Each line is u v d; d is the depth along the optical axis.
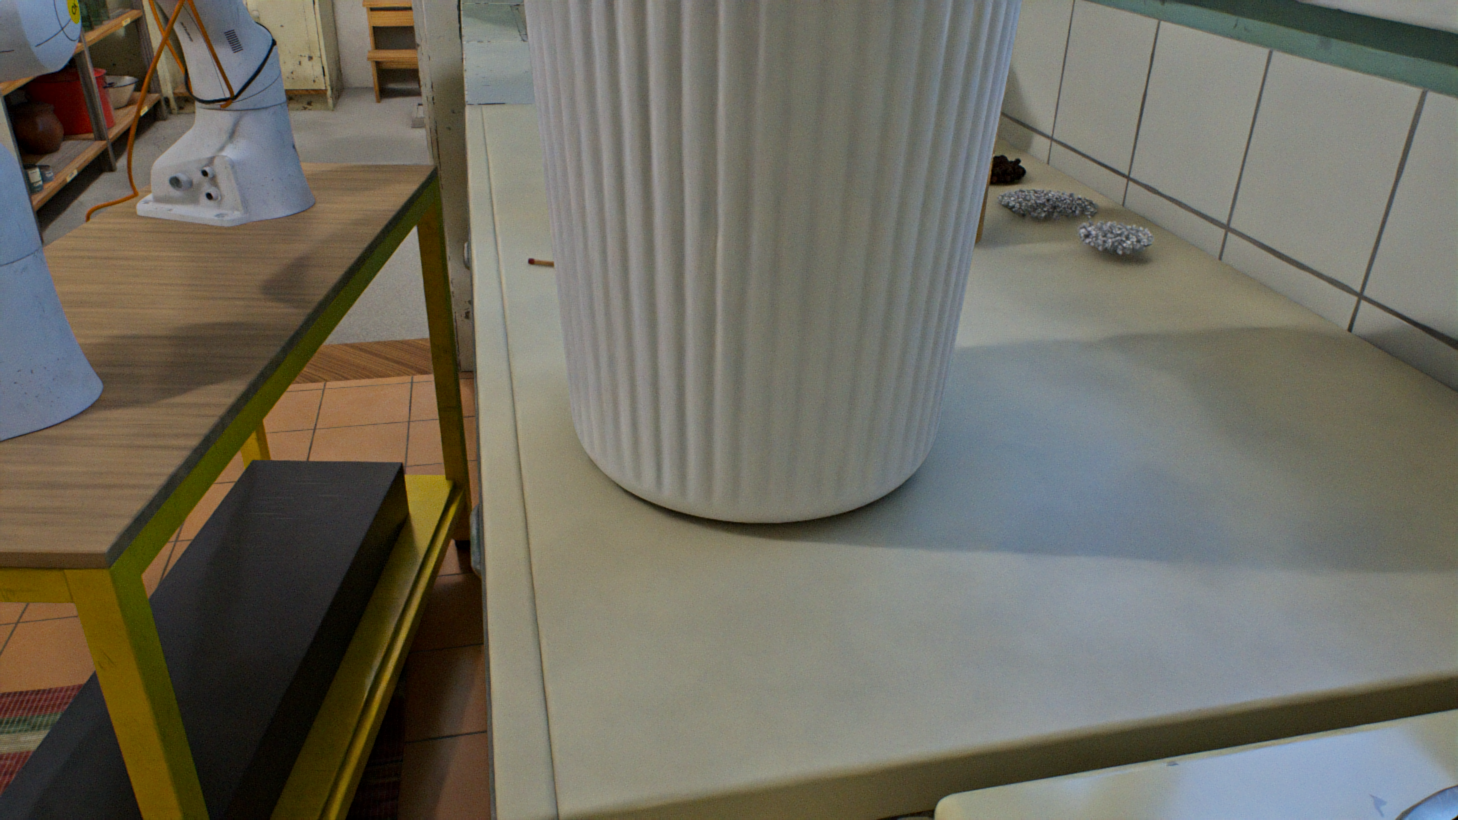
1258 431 0.624
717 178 0.426
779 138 0.416
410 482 1.905
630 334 0.480
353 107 5.161
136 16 4.526
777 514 0.509
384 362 2.676
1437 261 0.688
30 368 0.909
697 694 0.419
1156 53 0.953
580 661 0.434
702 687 0.423
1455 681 0.444
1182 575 0.497
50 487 0.842
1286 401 0.659
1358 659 0.448
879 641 0.450
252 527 1.593
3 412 0.898
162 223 1.407
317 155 4.382
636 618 0.459
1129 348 0.724
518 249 0.865
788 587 0.481
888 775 0.393
